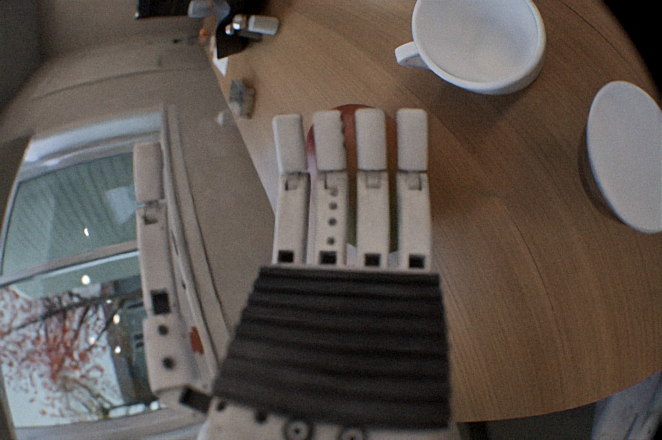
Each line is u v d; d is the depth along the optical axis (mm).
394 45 180
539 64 55
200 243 931
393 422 54
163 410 750
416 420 53
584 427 277
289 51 336
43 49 1069
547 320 119
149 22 1626
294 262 117
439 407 52
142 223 101
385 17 170
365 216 110
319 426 59
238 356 78
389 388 60
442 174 190
